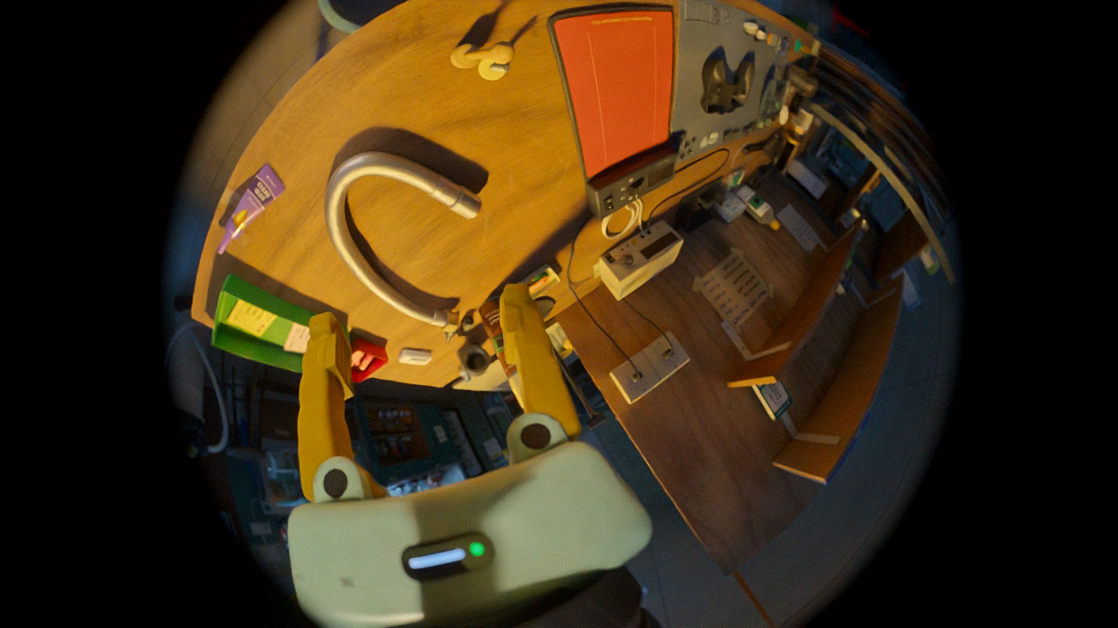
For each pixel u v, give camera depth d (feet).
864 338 1.052
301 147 0.271
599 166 0.920
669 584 2.550
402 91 0.359
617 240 1.584
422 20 0.225
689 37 0.483
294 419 2.715
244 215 0.206
